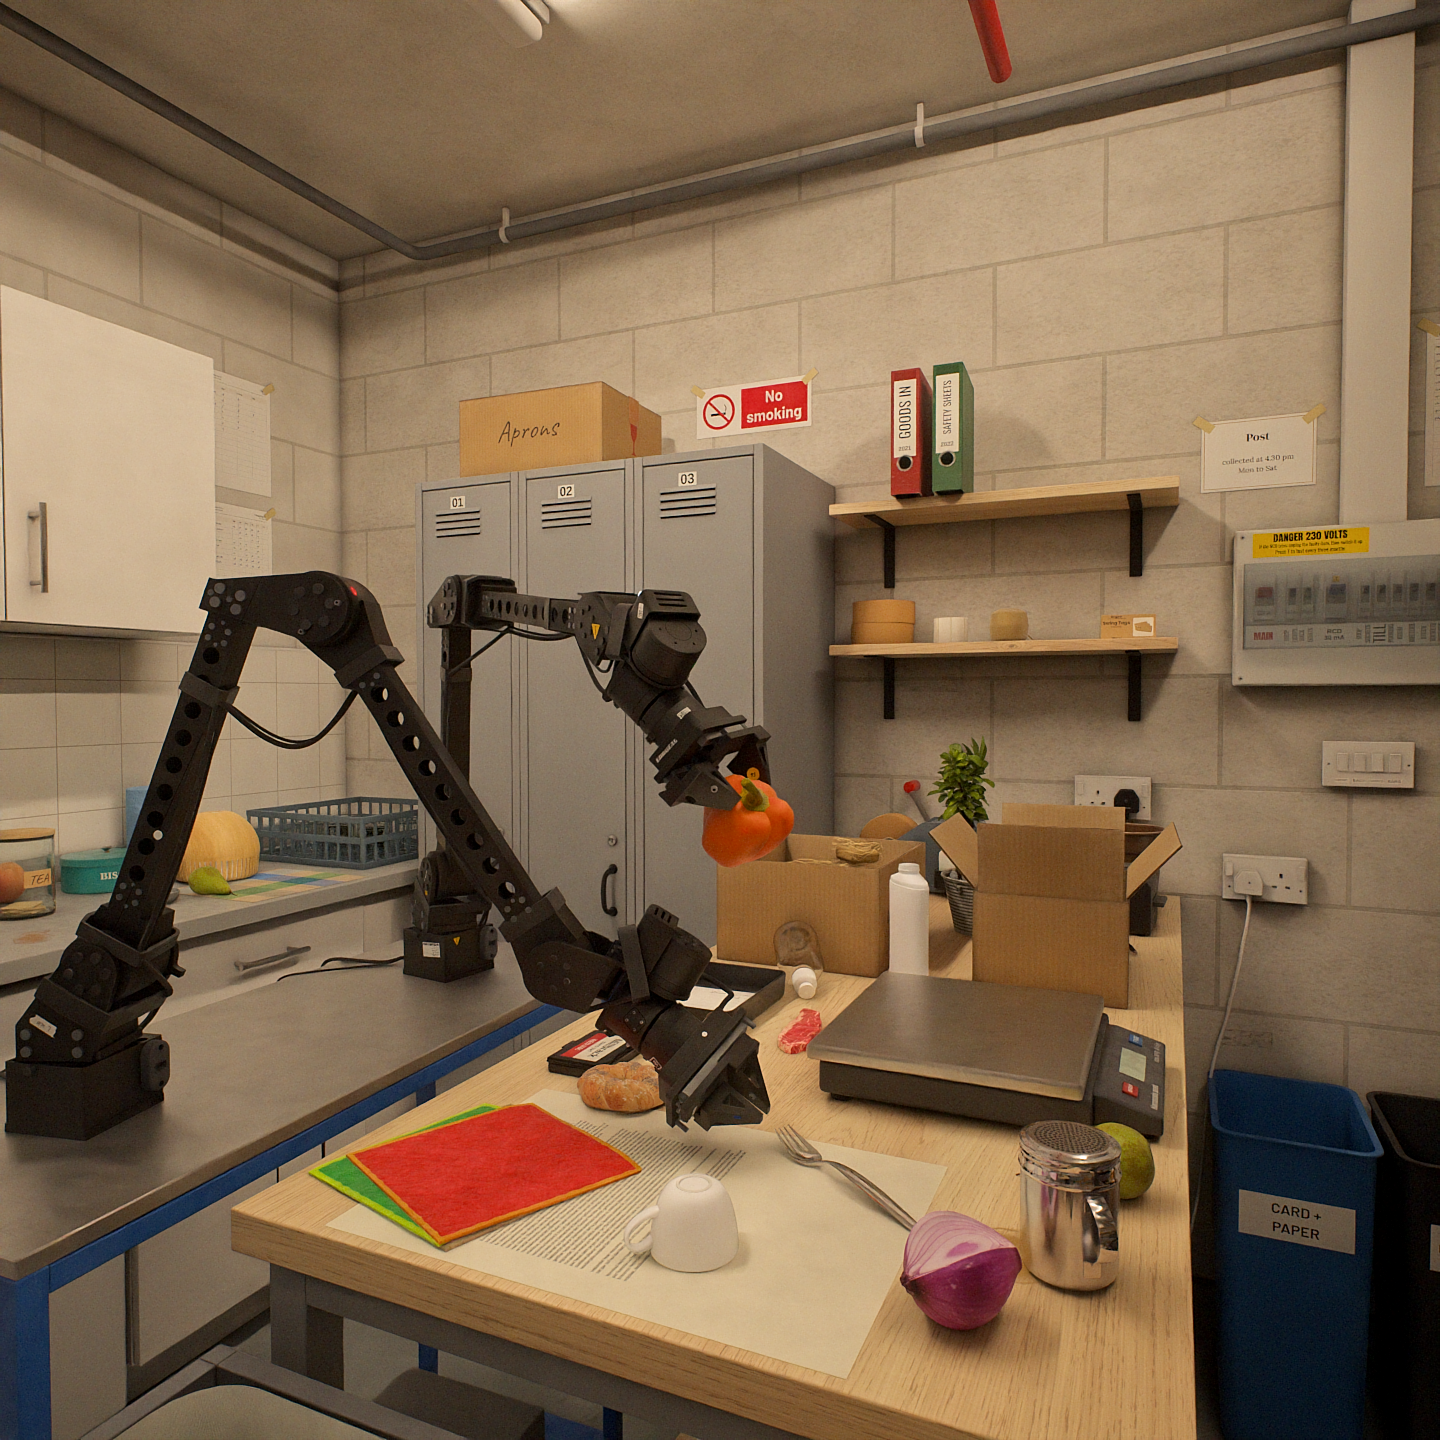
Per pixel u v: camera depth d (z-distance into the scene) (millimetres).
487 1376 1923
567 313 2629
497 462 2282
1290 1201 1681
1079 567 2116
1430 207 1845
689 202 2473
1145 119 2041
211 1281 1931
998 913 1360
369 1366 1952
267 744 2734
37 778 2181
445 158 2389
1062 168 2110
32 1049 913
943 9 1873
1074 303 2107
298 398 2827
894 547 2275
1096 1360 615
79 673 2262
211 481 2232
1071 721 2130
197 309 2533
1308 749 1949
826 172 2325
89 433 1980
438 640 2264
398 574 2889
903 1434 572
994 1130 941
